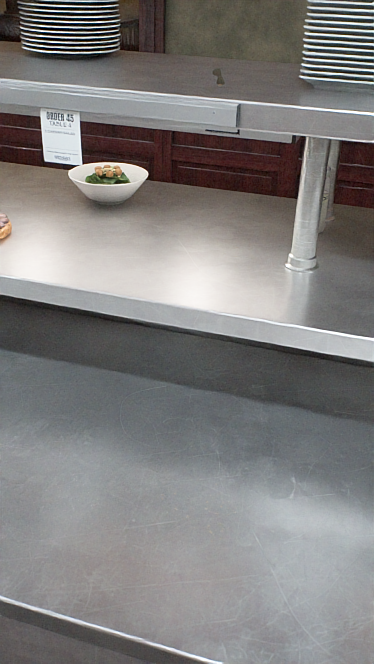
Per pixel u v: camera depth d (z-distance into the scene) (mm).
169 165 3318
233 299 1221
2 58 1479
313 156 1232
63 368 1412
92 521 1035
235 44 2975
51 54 1523
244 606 909
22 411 1276
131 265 1339
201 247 1435
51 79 1259
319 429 1259
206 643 858
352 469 1163
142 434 1227
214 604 910
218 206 1675
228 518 1051
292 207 1688
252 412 1299
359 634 877
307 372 1432
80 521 1034
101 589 925
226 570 961
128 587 930
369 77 1202
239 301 1215
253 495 1098
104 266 1330
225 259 1382
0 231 1428
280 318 1163
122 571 953
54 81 1241
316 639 869
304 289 1269
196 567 964
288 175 3165
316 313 1184
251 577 952
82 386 1356
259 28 2915
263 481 1128
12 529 1015
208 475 1136
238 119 1145
